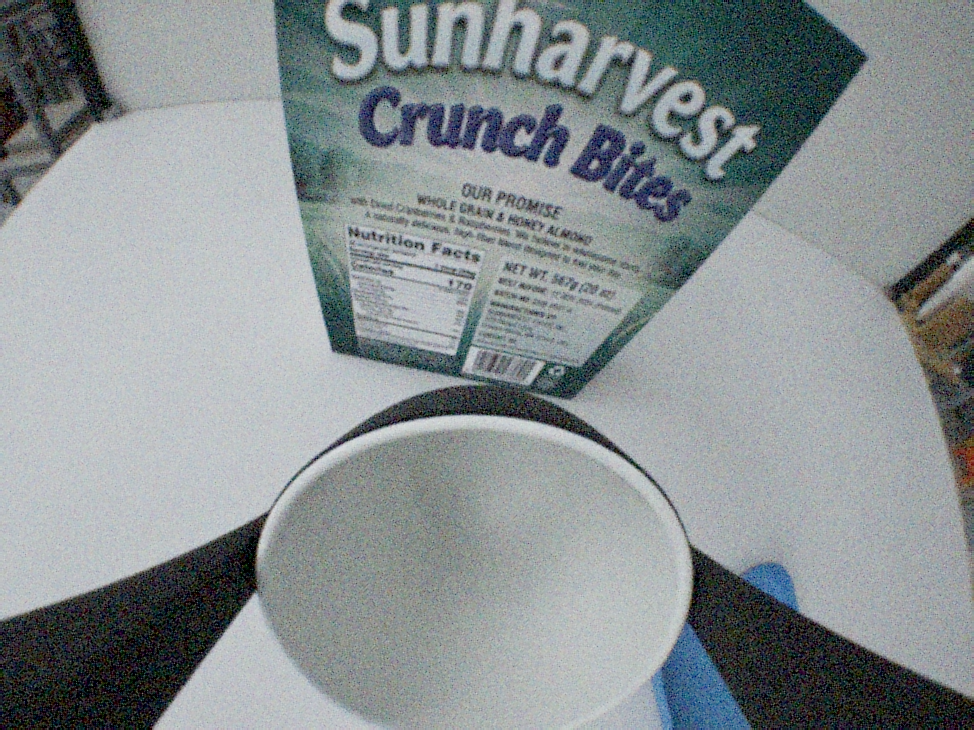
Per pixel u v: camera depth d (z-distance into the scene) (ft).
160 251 1.018
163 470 0.750
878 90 0.960
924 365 3.334
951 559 1.076
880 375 1.560
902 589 0.941
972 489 5.598
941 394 7.101
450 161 0.466
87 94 1.130
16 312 0.783
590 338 0.778
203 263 1.029
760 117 0.318
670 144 0.388
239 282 1.024
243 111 1.452
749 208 0.435
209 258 1.041
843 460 1.184
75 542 0.594
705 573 0.203
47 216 0.982
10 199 2.310
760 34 0.234
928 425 1.541
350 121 0.419
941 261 1.601
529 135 0.418
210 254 1.049
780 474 1.083
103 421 0.751
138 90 1.292
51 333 0.800
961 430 6.627
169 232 1.058
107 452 0.722
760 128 0.330
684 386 1.159
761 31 0.231
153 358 0.864
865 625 0.847
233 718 0.531
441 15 0.295
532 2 0.273
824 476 1.123
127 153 1.218
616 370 1.131
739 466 1.065
